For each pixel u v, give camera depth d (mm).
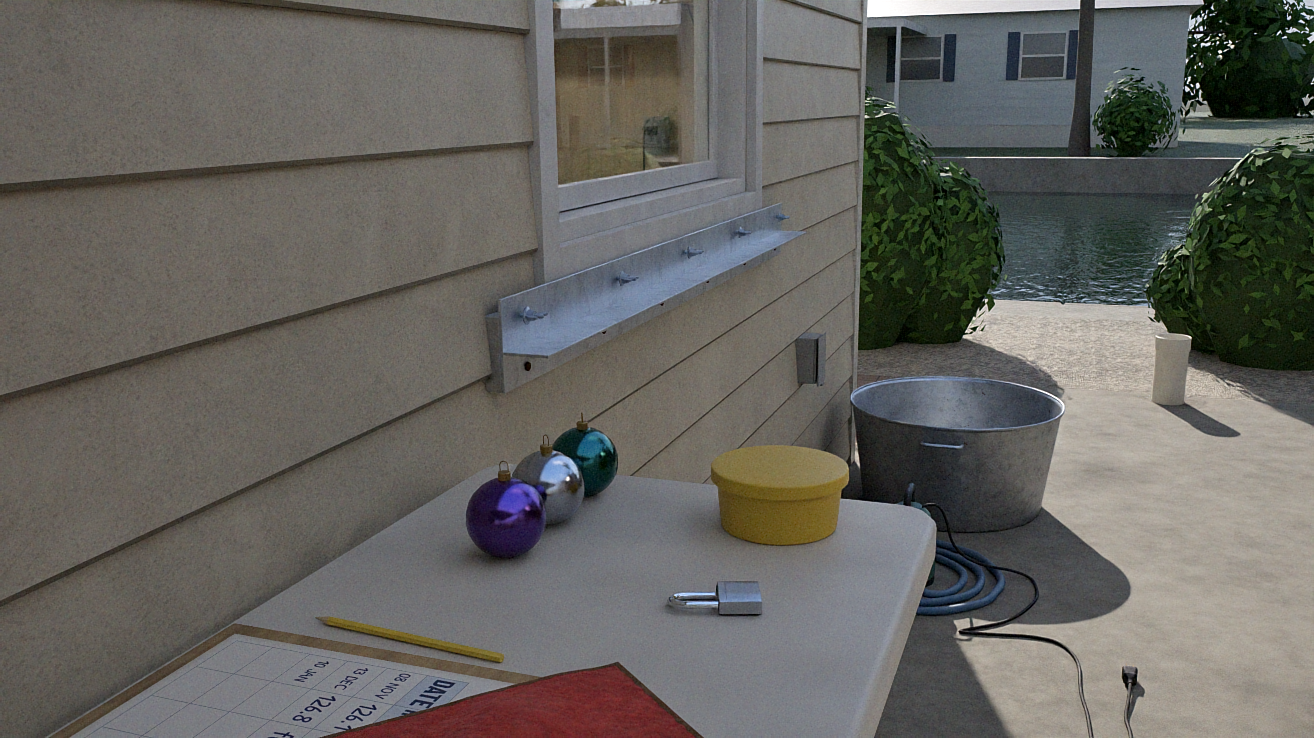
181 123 866
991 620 2552
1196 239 4824
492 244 1333
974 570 2794
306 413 1031
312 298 1025
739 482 1031
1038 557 2897
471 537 1003
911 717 2157
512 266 1400
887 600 923
